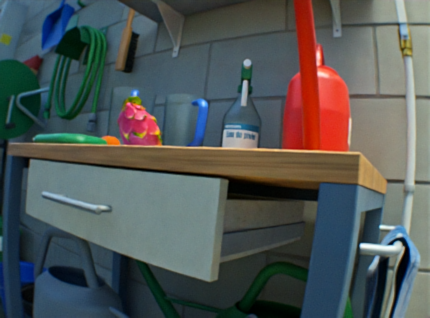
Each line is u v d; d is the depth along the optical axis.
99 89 1.248
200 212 0.382
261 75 0.894
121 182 0.461
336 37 0.784
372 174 0.387
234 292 0.851
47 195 0.500
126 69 1.146
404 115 0.672
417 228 0.623
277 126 0.850
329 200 0.300
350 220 0.286
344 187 0.294
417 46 0.661
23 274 1.329
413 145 0.608
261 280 0.628
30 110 1.465
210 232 0.371
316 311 0.288
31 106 1.468
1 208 1.800
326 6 0.807
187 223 0.390
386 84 0.702
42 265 0.754
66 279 0.764
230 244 0.418
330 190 0.301
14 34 2.019
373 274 0.397
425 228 0.612
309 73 0.452
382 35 0.715
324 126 0.547
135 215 0.438
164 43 1.119
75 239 0.664
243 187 0.840
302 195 0.754
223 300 0.865
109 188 0.475
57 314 0.570
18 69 1.378
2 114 1.327
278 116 0.852
